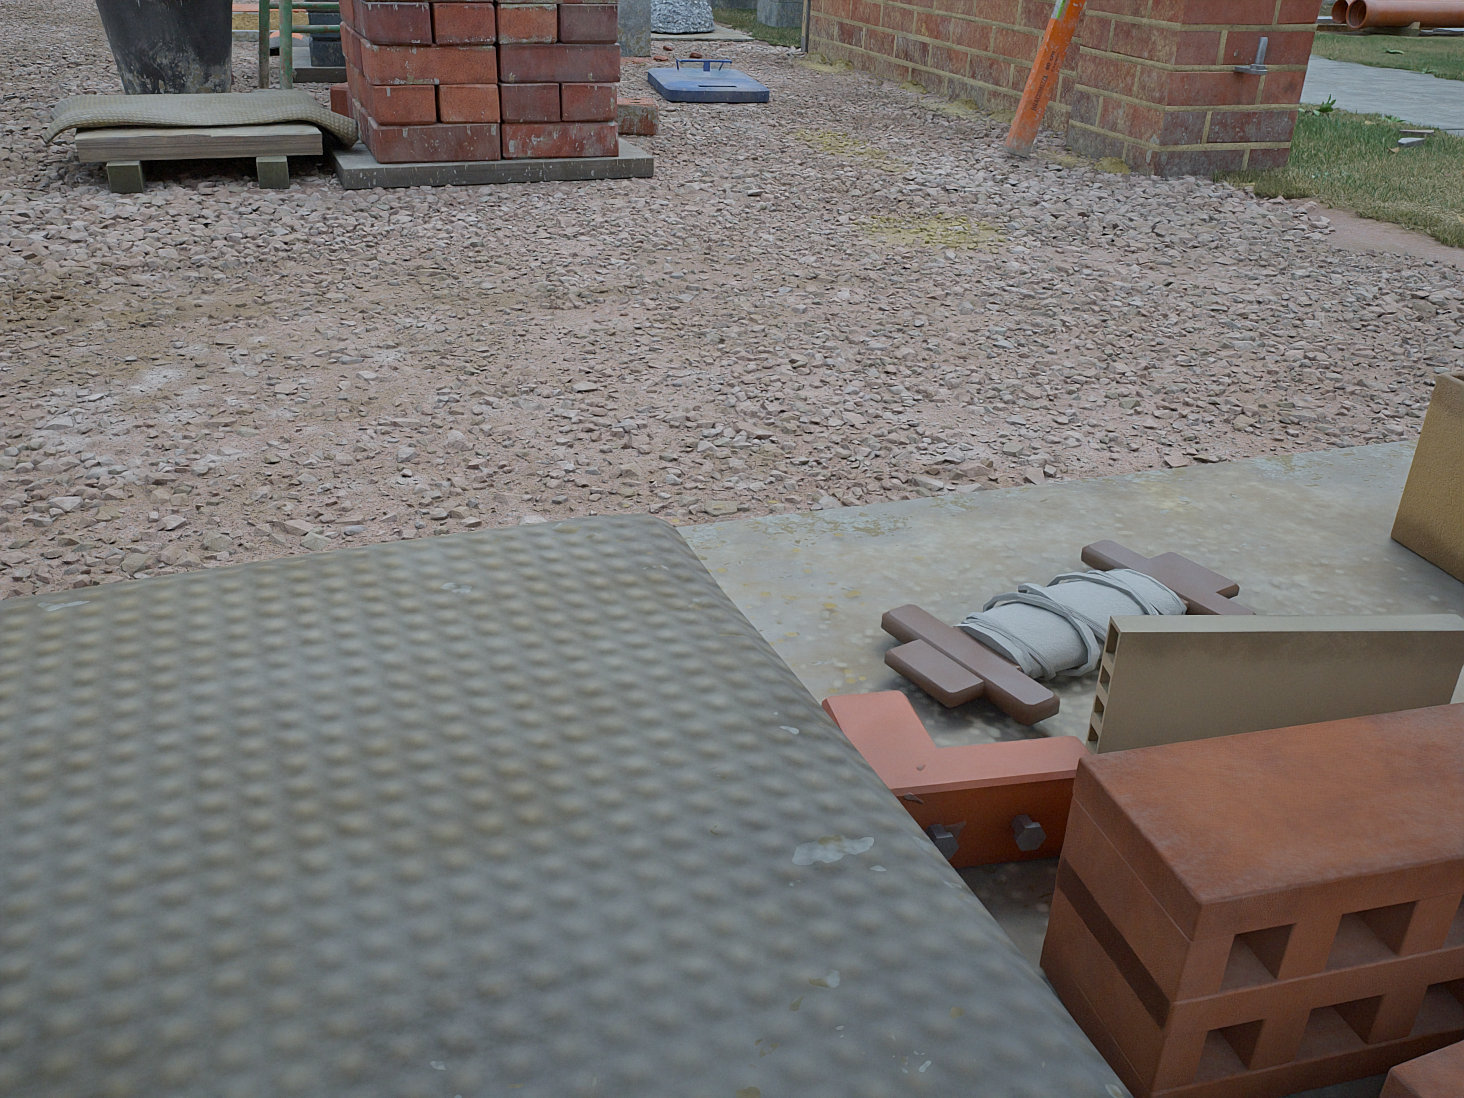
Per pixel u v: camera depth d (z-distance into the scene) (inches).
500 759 11.15
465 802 10.59
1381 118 133.75
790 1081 8.26
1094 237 82.81
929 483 46.75
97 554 39.84
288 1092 8.01
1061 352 61.68
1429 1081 8.54
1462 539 20.49
